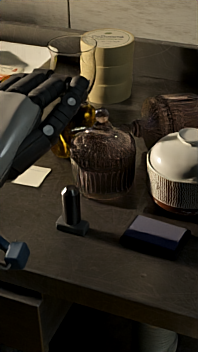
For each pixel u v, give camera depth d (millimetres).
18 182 977
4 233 873
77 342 1512
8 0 1416
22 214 909
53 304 878
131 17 1316
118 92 1191
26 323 845
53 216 903
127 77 1189
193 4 1247
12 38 1384
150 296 762
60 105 728
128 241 837
